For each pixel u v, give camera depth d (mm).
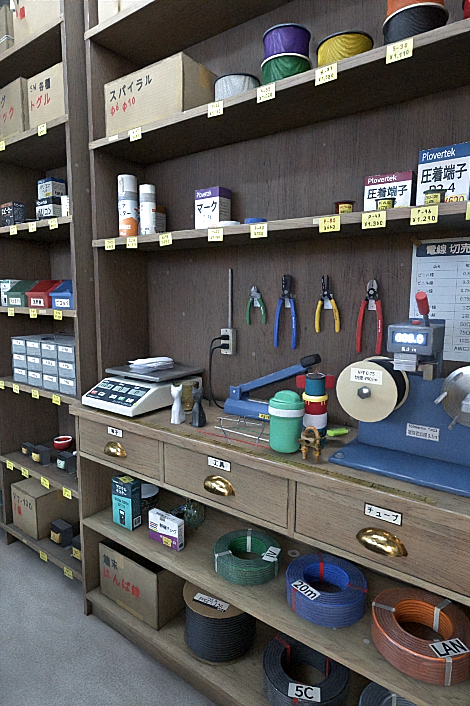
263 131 1271
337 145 1175
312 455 1025
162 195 1581
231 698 1174
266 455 1021
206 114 1150
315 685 1128
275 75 1046
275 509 1021
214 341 1507
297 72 1040
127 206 1442
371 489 852
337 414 1259
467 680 900
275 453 1037
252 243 1360
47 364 1674
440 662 884
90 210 1493
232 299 1441
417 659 895
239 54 1326
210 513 1570
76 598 1666
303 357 1213
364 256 1163
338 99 1056
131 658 1396
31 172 1953
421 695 866
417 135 1054
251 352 1418
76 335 1502
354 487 872
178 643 1346
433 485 852
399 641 926
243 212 1379
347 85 984
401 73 929
